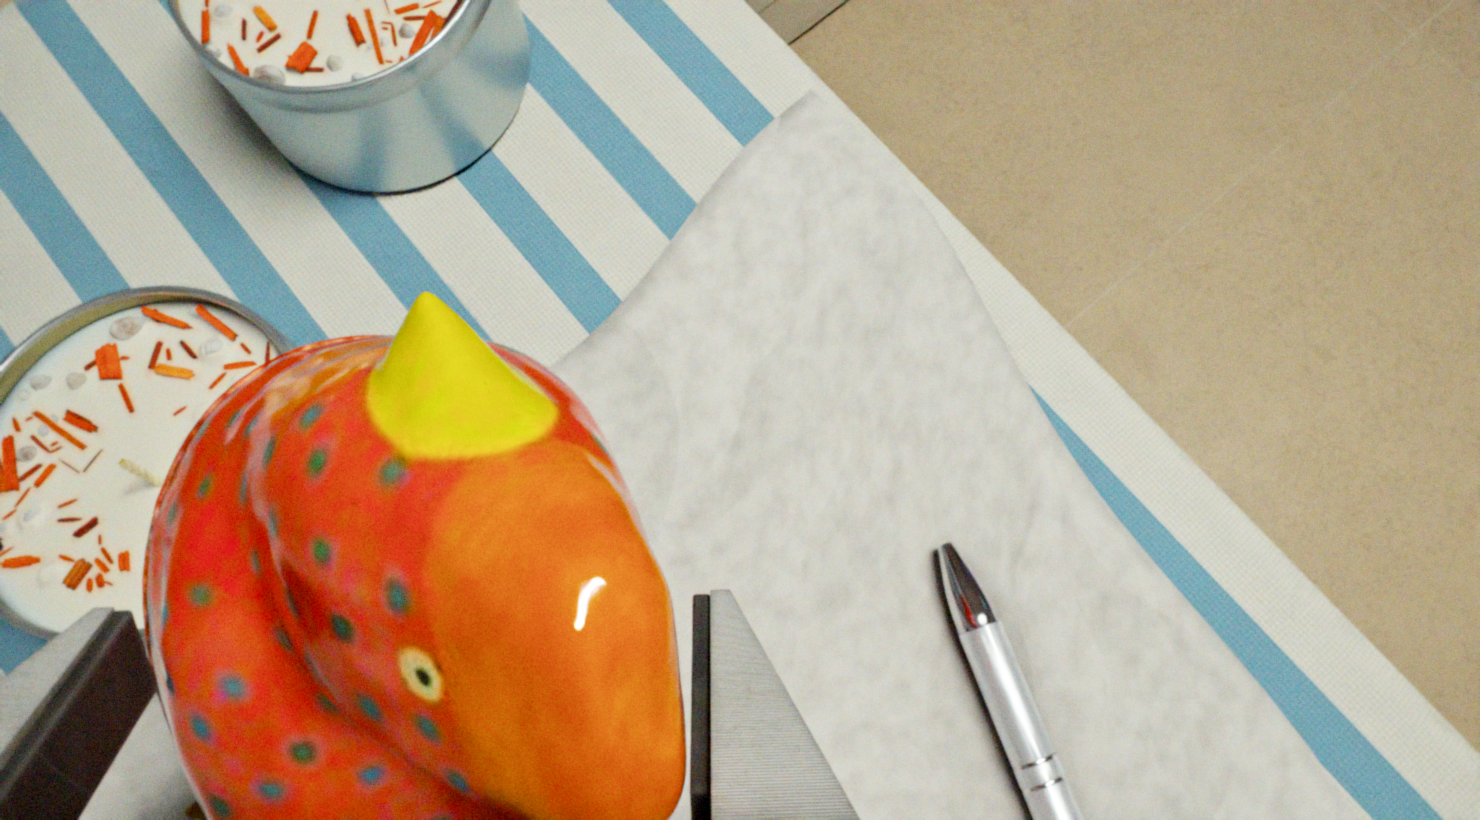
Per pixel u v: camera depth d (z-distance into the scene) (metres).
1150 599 0.271
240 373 0.243
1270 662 0.267
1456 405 1.204
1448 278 1.242
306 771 0.127
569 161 0.307
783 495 0.281
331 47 0.267
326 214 0.305
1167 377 1.221
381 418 0.106
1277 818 0.258
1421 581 1.157
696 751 0.107
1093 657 0.268
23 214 0.307
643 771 0.099
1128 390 1.218
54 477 0.240
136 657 0.128
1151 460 0.281
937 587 0.274
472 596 0.096
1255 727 0.263
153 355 0.247
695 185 0.304
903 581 0.275
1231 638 0.269
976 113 1.310
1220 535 0.276
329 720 0.125
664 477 0.283
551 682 0.094
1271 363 1.222
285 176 0.308
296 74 0.266
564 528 0.096
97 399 0.245
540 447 0.102
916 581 0.274
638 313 0.294
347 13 0.269
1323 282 1.244
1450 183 1.271
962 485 0.280
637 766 0.098
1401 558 1.164
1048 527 0.277
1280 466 1.192
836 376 0.289
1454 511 1.175
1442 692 1.128
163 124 0.313
